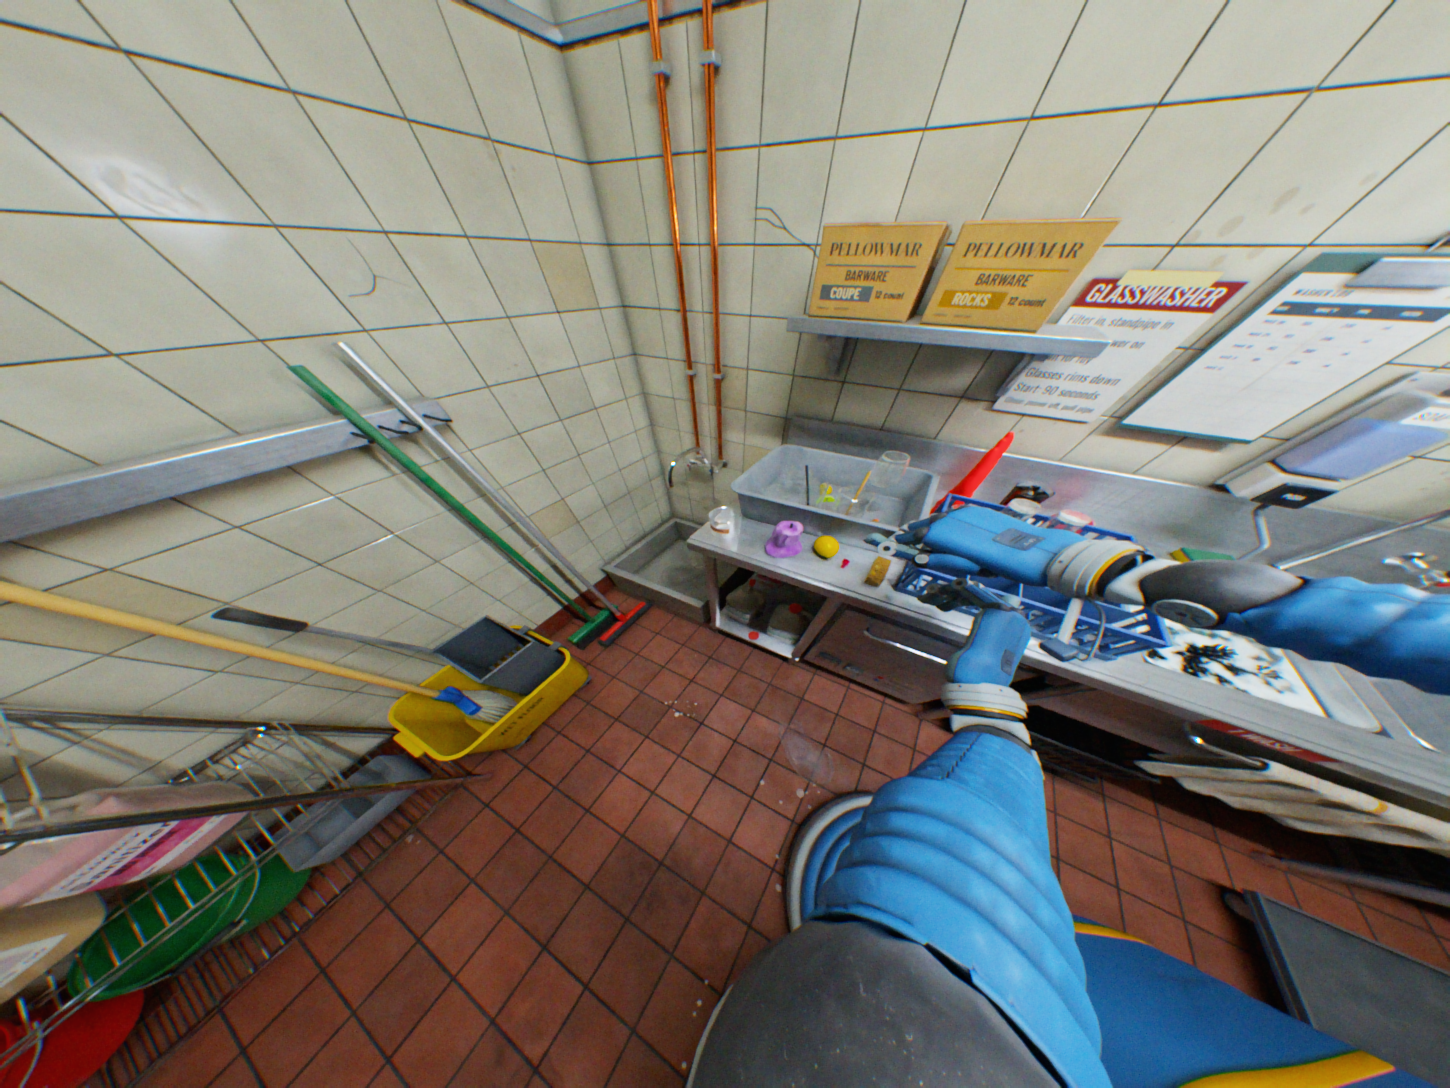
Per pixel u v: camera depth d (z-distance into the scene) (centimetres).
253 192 46.0
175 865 57.9
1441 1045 68.9
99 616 47.2
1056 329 58.0
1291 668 63.5
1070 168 50.2
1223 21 38.6
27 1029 46.6
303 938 84.4
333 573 74.6
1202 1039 32.7
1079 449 78.7
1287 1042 32.1
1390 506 64.1
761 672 141.0
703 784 110.5
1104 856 98.4
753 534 86.1
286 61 43.5
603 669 141.0
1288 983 74.3
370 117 50.4
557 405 98.5
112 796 53.8
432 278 64.3
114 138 38.0
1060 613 55.5
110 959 64.5
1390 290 46.1
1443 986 74.7
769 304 82.4
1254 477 65.6
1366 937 78.9
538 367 88.7
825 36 50.2
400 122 52.8
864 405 92.2
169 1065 70.9
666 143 65.5
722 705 130.3
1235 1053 31.3
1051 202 53.3
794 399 99.8
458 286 67.9
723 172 66.9
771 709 129.4
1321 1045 31.5
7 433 41.0
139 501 47.9
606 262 89.5
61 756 56.5
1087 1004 10.8
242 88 42.1
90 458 45.9
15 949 47.0
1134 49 41.8
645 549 174.5
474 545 99.1
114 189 39.2
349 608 80.7
